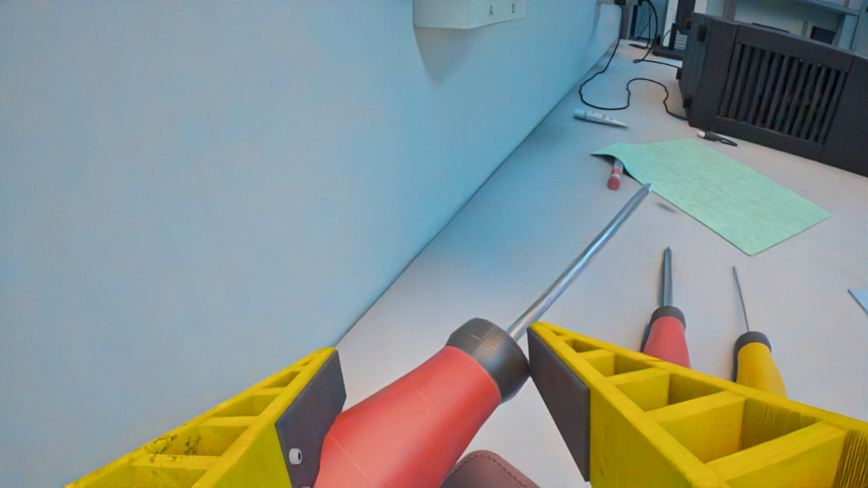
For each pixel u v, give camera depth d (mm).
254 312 184
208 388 167
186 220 139
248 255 173
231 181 154
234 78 140
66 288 102
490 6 239
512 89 441
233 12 129
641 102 706
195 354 157
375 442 81
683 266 302
